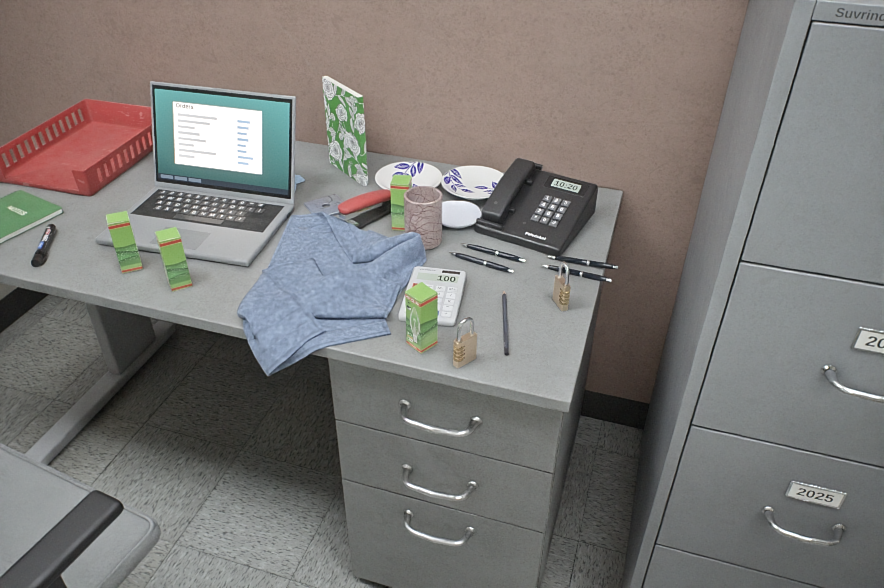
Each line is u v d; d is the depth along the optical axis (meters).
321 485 1.898
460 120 1.696
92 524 1.016
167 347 2.325
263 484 1.900
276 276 1.369
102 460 1.959
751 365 1.084
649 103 1.541
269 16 1.694
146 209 1.549
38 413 2.094
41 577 0.952
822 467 1.151
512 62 1.581
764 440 1.157
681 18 1.428
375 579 1.638
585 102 1.582
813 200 0.917
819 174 0.897
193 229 1.487
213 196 1.595
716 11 1.402
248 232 1.480
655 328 1.858
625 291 1.823
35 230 1.510
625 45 1.489
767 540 1.279
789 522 1.239
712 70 1.465
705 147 1.557
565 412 1.239
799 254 0.963
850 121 0.852
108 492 1.876
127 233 1.350
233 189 1.589
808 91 0.847
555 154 1.672
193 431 2.043
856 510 1.180
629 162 1.628
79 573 1.185
